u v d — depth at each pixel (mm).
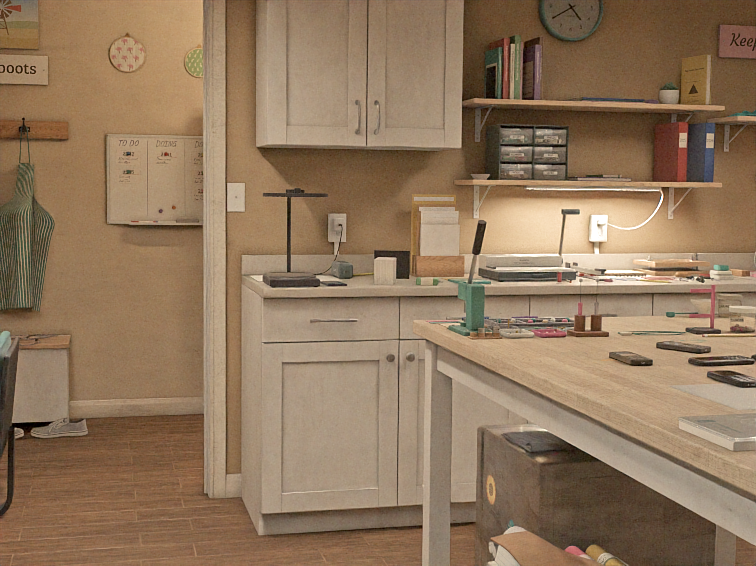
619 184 4649
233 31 4473
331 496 4093
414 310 4107
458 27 4359
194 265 6242
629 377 2212
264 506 4038
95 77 6033
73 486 4762
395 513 4236
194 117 6173
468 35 4701
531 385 2265
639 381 2167
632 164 4925
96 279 6124
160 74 6111
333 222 4587
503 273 4340
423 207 4568
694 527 2782
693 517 2779
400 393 4121
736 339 2798
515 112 4778
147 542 4026
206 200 4572
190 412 6294
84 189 6069
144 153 6120
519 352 2536
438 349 3048
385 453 4128
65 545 3983
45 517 4315
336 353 4052
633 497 2736
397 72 4325
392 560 3859
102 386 6181
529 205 4829
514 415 4234
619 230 4937
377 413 4116
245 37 4486
